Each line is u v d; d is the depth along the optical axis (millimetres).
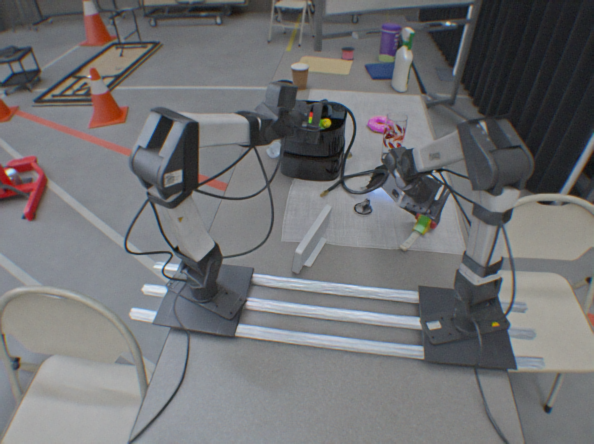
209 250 756
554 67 2051
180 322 778
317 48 2193
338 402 704
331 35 2175
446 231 1048
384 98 1693
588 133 1767
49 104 3405
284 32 4897
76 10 5981
